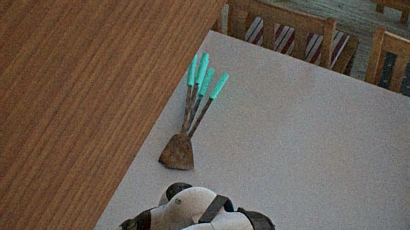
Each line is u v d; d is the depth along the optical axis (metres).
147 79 0.197
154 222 1.669
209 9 0.226
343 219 2.309
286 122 2.511
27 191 0.152
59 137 0.159
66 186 0.170
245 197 2.348
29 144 0.147
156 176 2.385
